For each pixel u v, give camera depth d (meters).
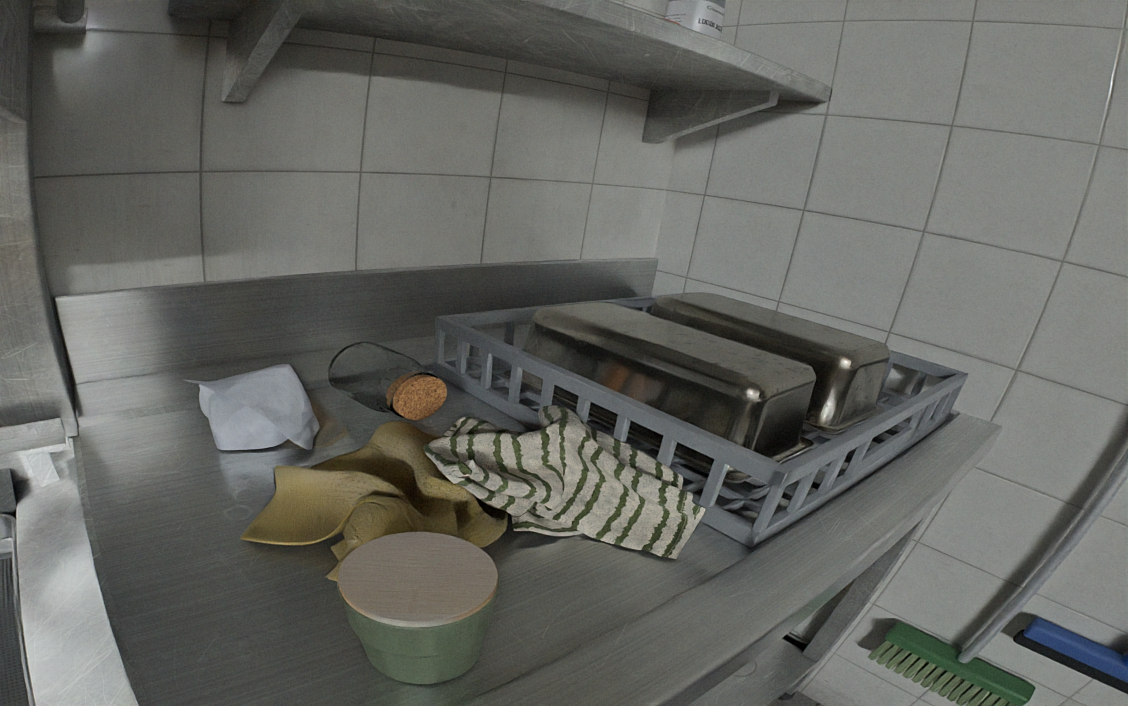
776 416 0.575
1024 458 0.752
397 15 0.535
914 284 0.828
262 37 0.451
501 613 0.375
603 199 1.030
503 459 0.501
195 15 0.498
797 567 0.434
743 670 0.998
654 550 0.456
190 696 0.261
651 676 0.316
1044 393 0.719
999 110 0.668
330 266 0.776
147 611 0.318
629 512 0.495
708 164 1.038
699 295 0.911
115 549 0.369
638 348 0.628
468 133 0.808
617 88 0.929
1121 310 0.624
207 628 0.316
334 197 0.733
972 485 0.816
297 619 0.341
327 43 0.620
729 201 1.027
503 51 0.722
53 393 0.530
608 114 0.945
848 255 0.894
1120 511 0.655
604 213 1.047
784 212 0.956
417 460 0.483
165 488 0.458
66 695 0.295
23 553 0.429
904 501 0.546
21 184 0.429
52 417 0.537
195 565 0.372
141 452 0.506
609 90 0.921
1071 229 0.647
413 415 0.624
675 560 0.453
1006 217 0.706
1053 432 0.717
